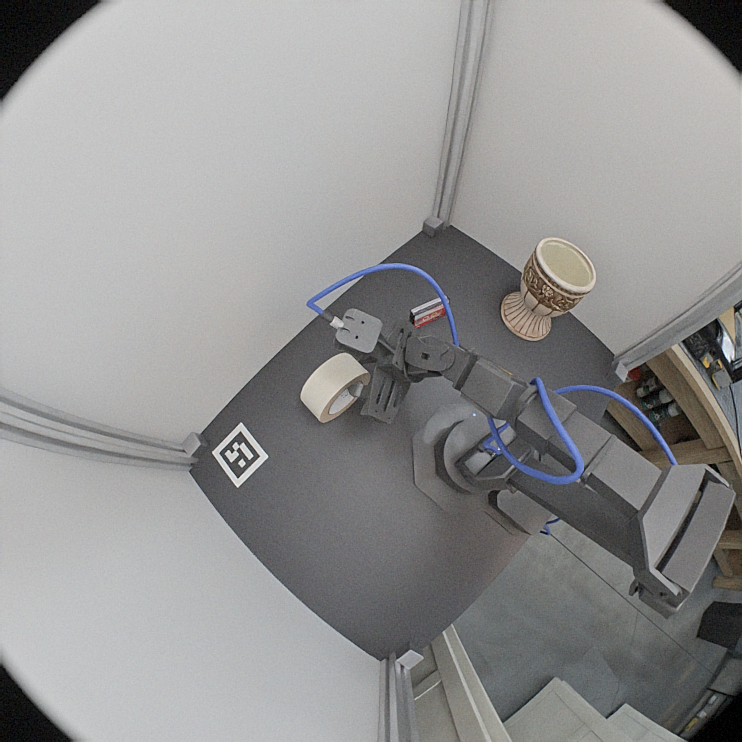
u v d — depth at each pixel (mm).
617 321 509
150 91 97
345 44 174
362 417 541
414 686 551
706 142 103
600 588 976
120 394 299
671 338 378
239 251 334
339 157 333
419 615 421
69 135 64
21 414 134
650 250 335
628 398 1079
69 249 139
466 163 503
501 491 443
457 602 427
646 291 398
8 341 109
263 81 168
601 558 1033
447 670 534
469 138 439
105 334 233
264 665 222
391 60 227
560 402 221
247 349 494
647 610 862
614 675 715
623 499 148
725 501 90
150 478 368
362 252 567
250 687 172
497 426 449
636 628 830
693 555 87
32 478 133
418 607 427
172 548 290
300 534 473
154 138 140
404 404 548
